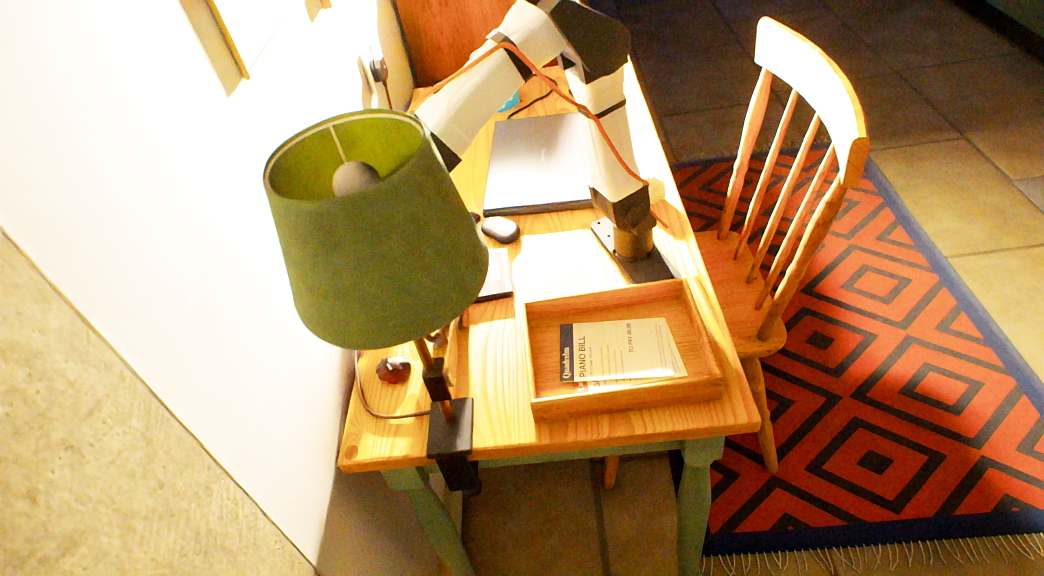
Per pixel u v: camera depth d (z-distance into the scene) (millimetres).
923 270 1874
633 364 863
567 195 1141
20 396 399
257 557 646
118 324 494
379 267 538
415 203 531
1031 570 1273
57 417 424
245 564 623
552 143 1276
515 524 1518
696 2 3553
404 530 1145
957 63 2664
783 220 2129
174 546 523
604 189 903
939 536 1341
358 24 1265
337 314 566
